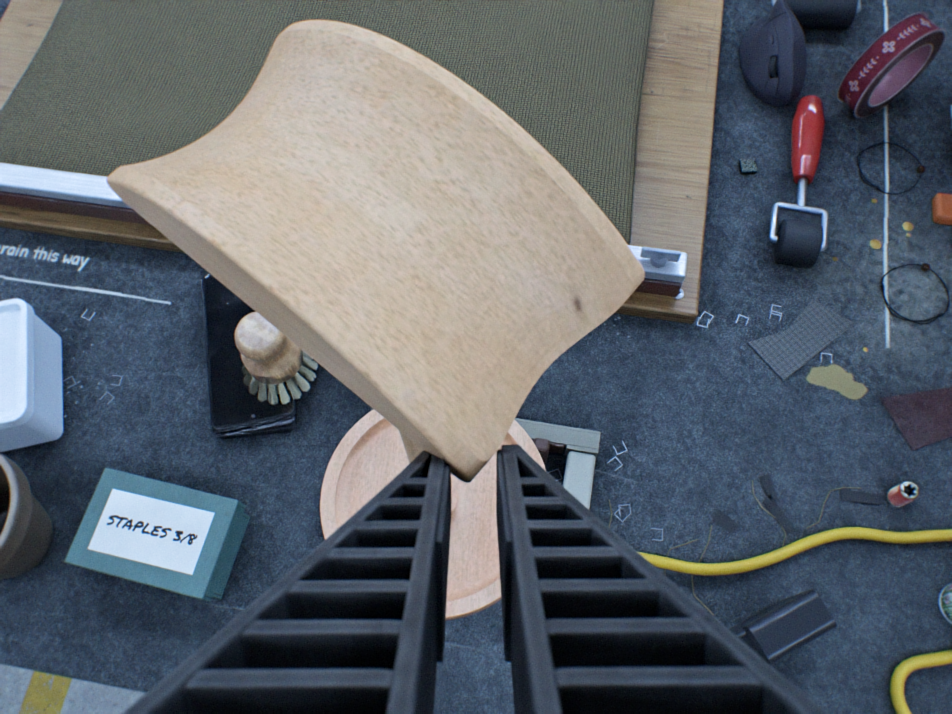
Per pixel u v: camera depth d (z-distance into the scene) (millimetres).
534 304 181
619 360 748
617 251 181
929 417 714
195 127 816
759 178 820
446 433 164
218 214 168
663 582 111
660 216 784
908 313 755
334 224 172
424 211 176
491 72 845
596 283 183
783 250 750
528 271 179
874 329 750
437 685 645
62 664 663
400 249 173
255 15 902
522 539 126
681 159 808
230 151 189
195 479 720
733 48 887
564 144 786
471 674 648
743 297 768
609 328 761
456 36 873
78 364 769
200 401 749
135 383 759
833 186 812
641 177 802
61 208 801
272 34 892
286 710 88
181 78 861
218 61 873
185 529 652
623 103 814
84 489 720
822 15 863
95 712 1450
